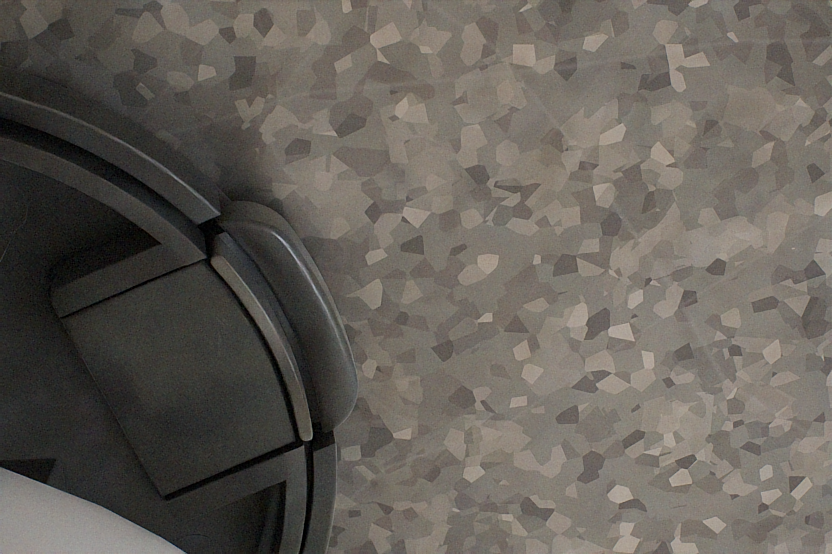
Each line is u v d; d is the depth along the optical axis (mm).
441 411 145
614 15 132
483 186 137
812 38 135
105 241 131
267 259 132
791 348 146
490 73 133
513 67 133
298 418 136
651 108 136
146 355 132
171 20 128
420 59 132
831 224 142
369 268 138
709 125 137
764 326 145
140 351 132
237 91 131
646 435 148
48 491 86
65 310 129
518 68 133
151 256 129
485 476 148
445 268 139
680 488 151
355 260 138
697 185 139
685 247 141
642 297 143
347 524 148
